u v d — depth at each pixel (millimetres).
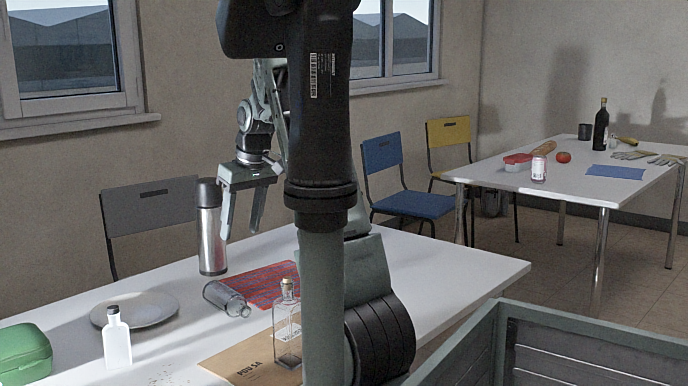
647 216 4329
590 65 4377
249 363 1216
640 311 3073
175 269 1713
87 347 1290
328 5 378
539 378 859
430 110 4455
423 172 4518
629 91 4243
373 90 3818
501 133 4929
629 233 4255
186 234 2956
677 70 4025
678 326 2914
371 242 797
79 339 1324
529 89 4705
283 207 3441
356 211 792
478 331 810
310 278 429
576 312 3067
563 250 3934
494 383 901
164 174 2806
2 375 1113
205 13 2835
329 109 392
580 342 818
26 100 2301
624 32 4187
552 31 4503
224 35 434
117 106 2577
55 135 2393
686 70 3991
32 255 2400
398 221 4364
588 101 4436
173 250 2912
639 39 4136
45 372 1170
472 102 4916
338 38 384
